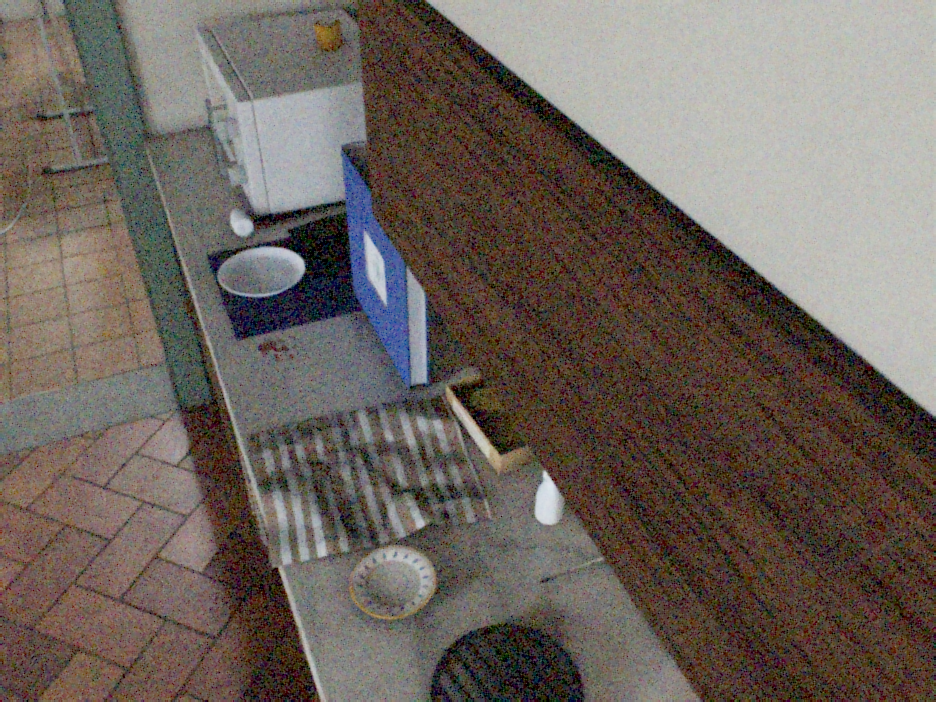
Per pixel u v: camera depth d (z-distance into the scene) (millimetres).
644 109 217
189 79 2098
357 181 1382
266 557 2253
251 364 1468
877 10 159
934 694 155
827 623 178
